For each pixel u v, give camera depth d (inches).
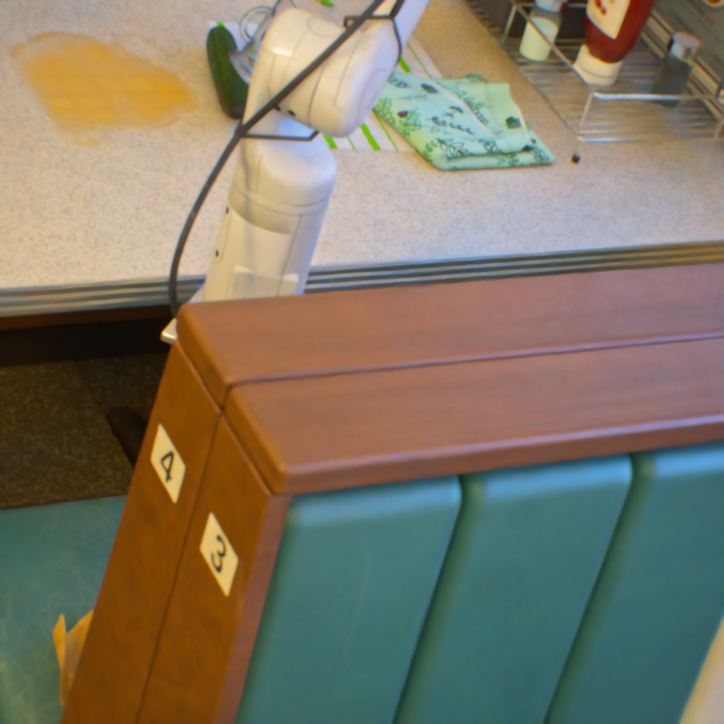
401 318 62.71
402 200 91.28
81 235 83.27
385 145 94.58
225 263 77.26
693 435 62.76
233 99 91.64
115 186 86.64
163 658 63.98
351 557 59.96
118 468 119.15
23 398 121.96
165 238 84.54
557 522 63.15
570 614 66.18
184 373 60.76
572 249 91.56
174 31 98.19
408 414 59.06
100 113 90.81
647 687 70.52
